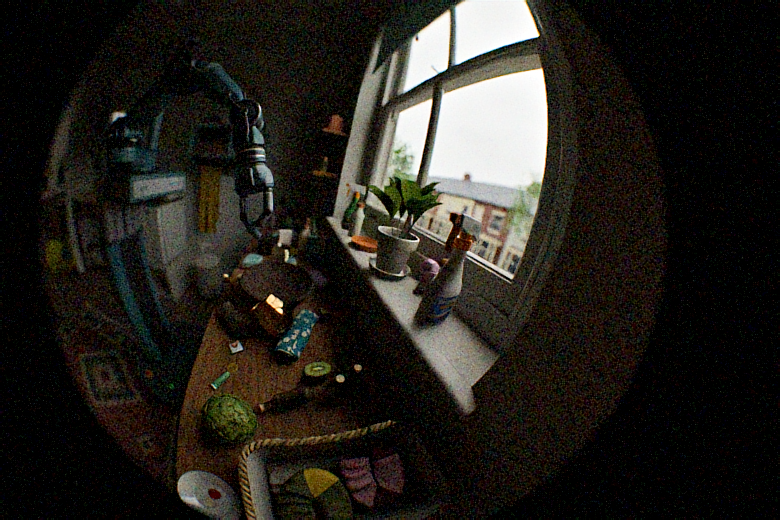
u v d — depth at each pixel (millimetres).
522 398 96
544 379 83
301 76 1212
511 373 127
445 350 251
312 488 75
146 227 802
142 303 397
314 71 1225
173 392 334
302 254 975
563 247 108
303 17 887
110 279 251
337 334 482
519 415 85
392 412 266
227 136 1194
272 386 277
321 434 201
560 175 167
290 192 1548
